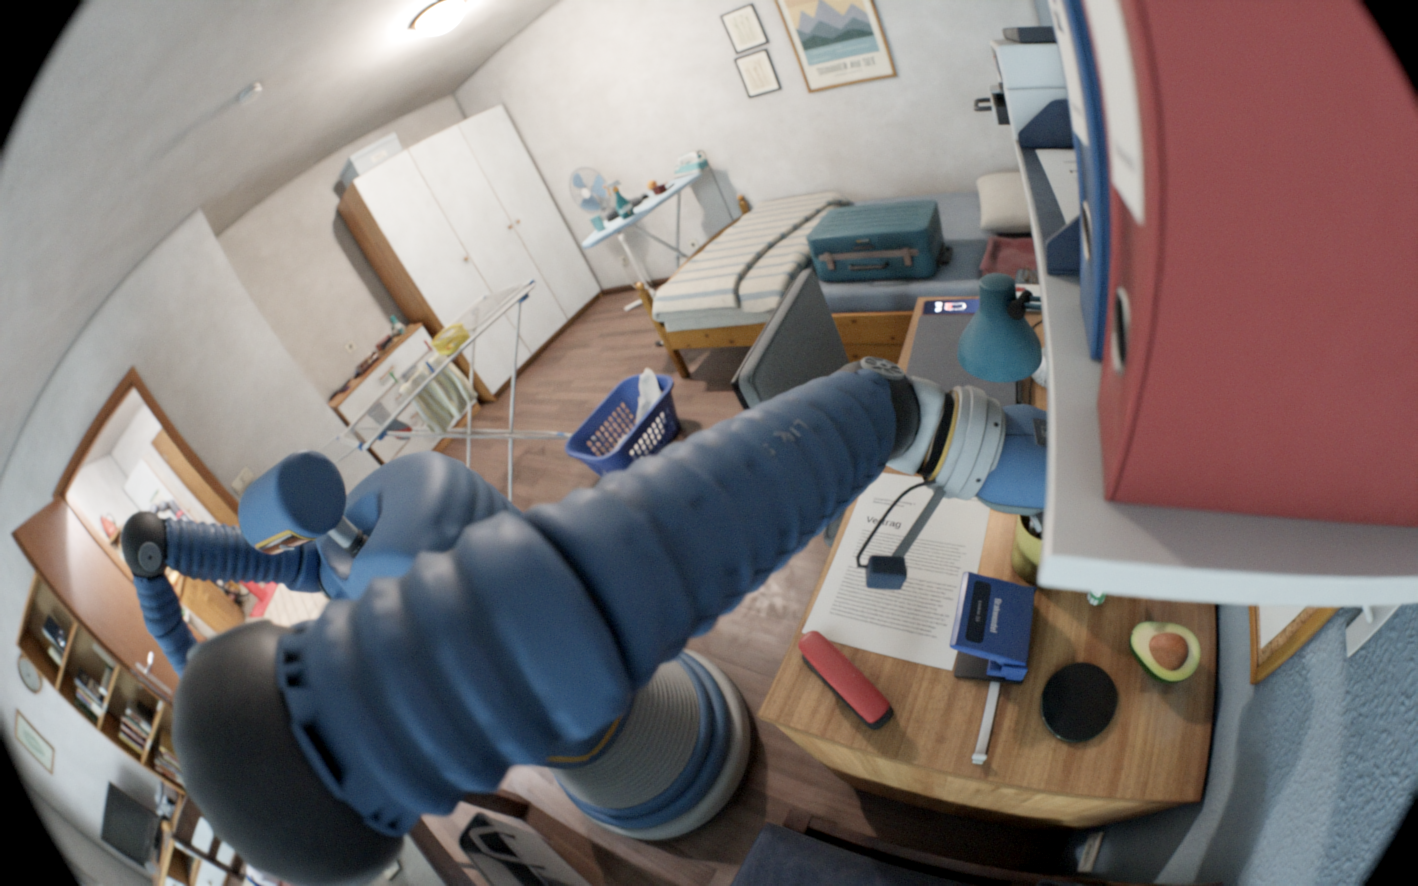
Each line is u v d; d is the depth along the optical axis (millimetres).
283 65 954
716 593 184
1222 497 105
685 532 181
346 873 81
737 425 248
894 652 559
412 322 3334
